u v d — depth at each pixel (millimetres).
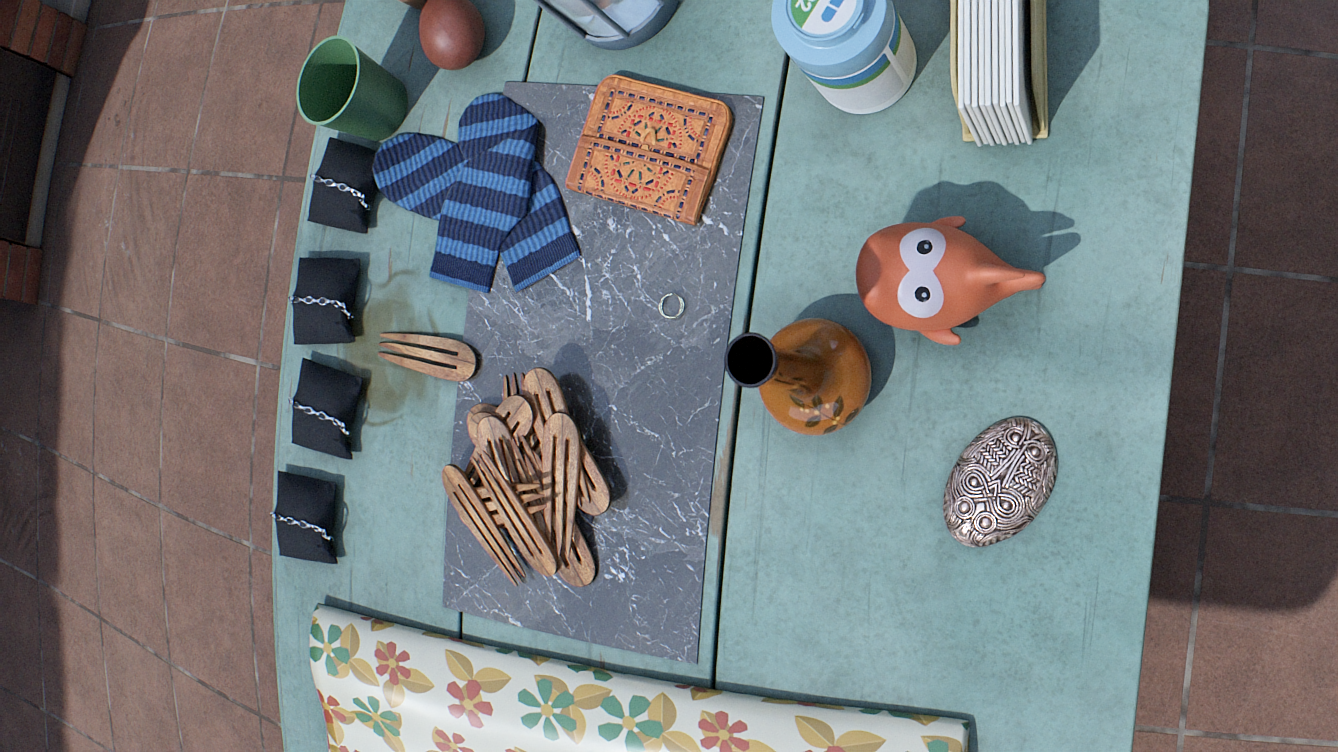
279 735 1635
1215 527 1691
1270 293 1726
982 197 989
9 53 1516
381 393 967
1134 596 955
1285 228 1736
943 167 992
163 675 1636
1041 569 957
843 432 968
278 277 1726
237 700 1639
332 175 957
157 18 1786
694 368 970
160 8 1788
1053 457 961
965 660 948
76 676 1624
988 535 946
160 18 1786
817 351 921
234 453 1691
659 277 979
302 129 1754
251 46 1773
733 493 961
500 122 989
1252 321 1722
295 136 1753
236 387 1704
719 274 979
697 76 999
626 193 974
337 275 953
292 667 937
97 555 1659
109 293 1721
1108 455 967
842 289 980
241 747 1628
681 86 999
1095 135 995
